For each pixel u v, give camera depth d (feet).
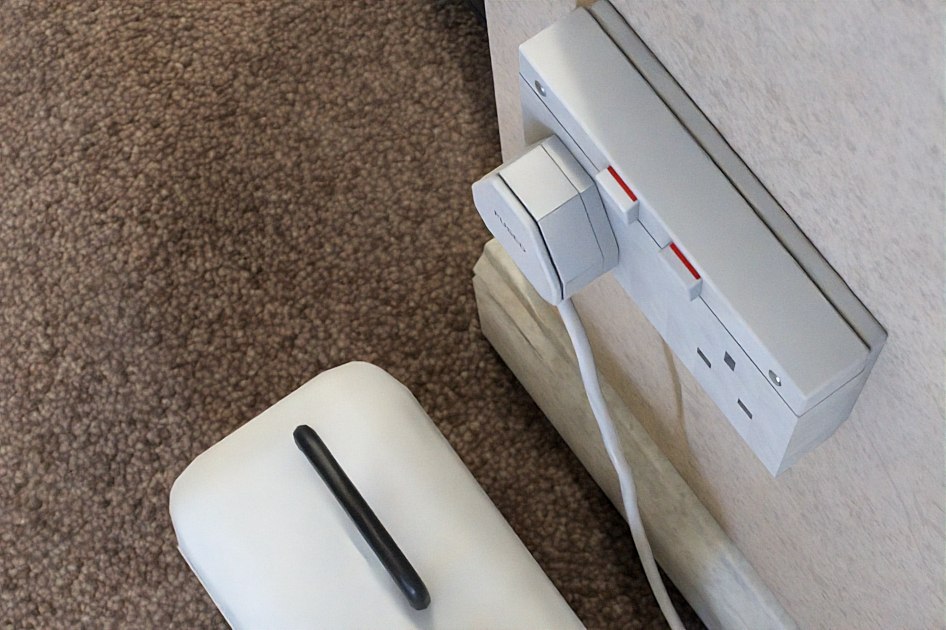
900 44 1.272
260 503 2.500
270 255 3.407
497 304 3.071
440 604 2.456
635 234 1.780
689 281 1.670
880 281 1.588
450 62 3.541
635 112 1.714
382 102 3.512
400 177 3.461
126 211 3.433
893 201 1.454
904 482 1.881
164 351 3.343
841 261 1.642
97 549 3.222
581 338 2.144
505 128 2.465
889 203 1.464
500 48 2.229
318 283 3.389
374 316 3.369
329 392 2.564
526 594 2.477
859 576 2.280
